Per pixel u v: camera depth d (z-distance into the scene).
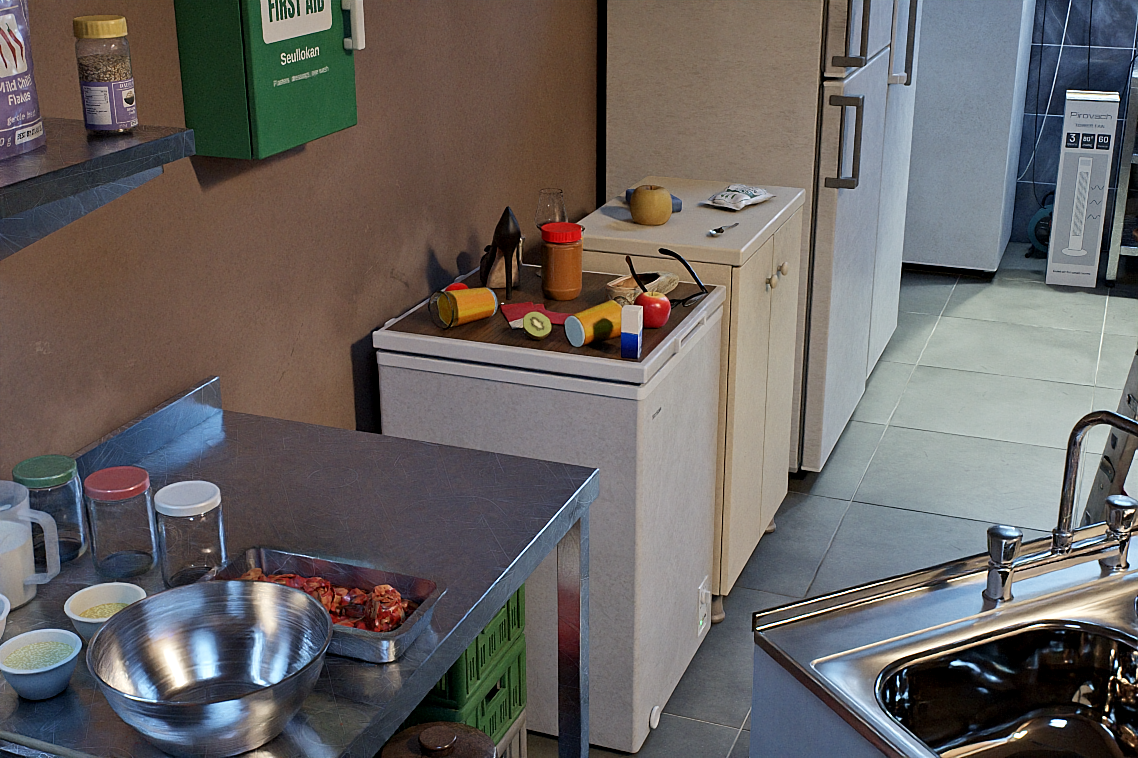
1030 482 4.255
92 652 1.557
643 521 2.822
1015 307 5.804
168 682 1.659
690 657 3.313
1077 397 4.888
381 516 2.089
